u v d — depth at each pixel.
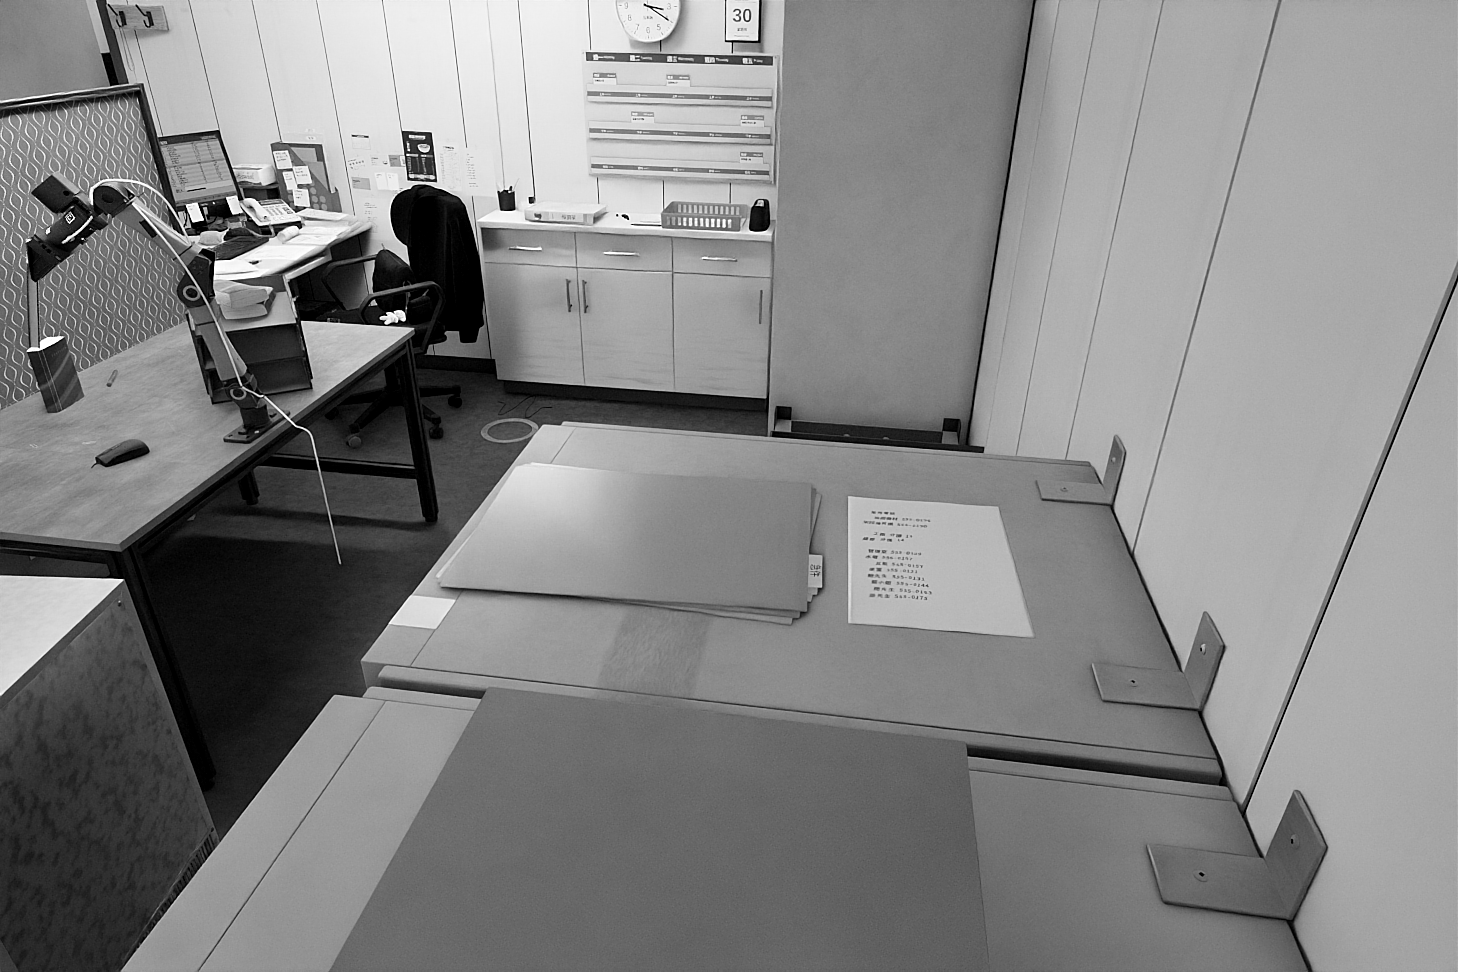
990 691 0.678
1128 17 1.020
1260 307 0.624
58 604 1.531
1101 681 0.685
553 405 4.375
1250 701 0.590
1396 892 0.428
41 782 1.420
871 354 2.000
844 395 2.055
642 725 0.533
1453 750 0.397
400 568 3.157
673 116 3.986
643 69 3.914
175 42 4.168
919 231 1.863
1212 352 0.701
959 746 0.522
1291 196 0.592
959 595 0.783
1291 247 0.586
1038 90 1.546
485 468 3.806
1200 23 0.788
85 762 1.515
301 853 0.546
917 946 0.413
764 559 0.822
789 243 1.914
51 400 2.468
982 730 0.643
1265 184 0.632
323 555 3.222
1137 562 0.835
